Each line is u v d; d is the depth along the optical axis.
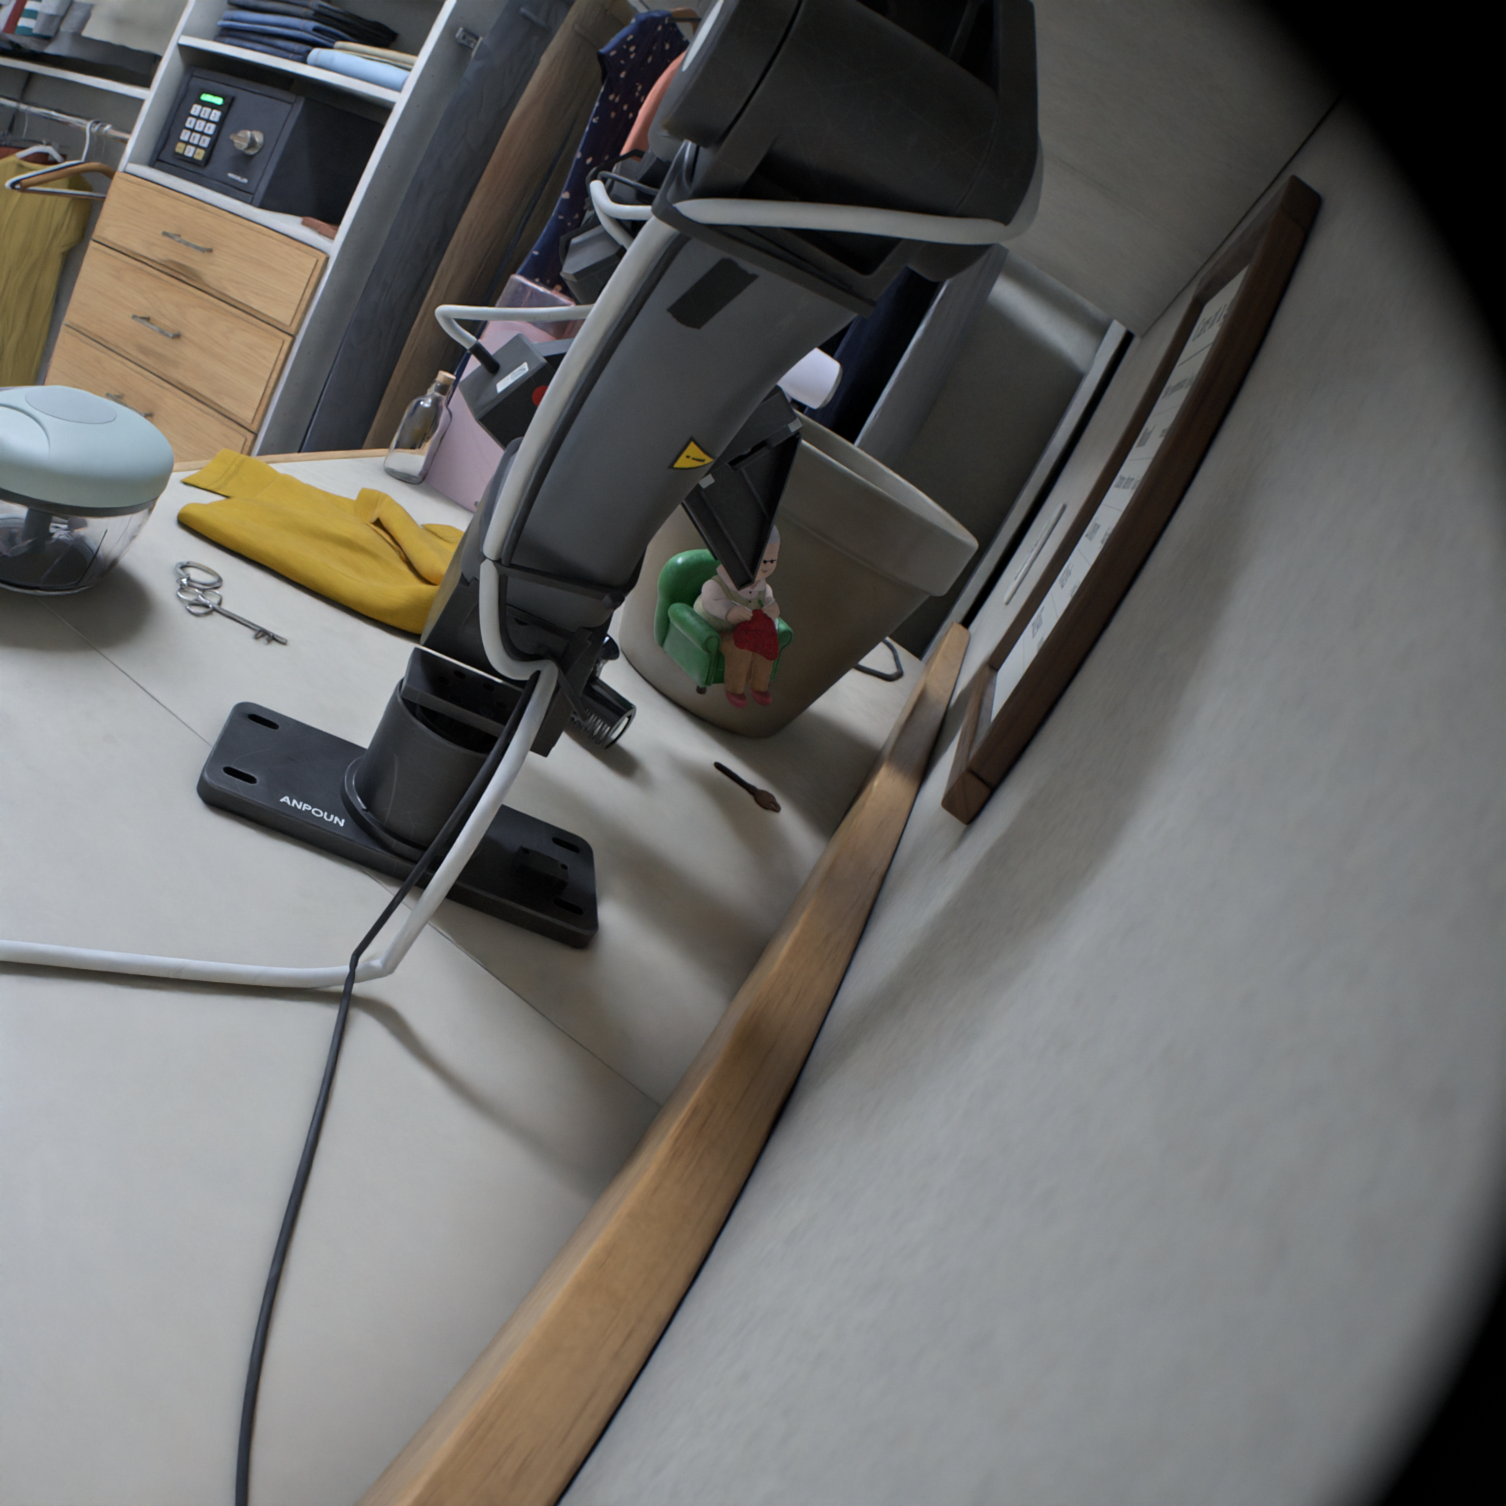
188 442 1.959
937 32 0.229
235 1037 0.360
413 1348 0.291
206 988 0.372
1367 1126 0.054
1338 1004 0.068
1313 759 0.100
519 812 0.530
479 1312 0.310
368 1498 0.226
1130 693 0.225
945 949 0.267
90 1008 0.343
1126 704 0.223
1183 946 0.114
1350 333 0.143
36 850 0.388
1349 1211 0.050
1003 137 0.191
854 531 0.612
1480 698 0.061
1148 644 0.232
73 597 0.539
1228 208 0.412
